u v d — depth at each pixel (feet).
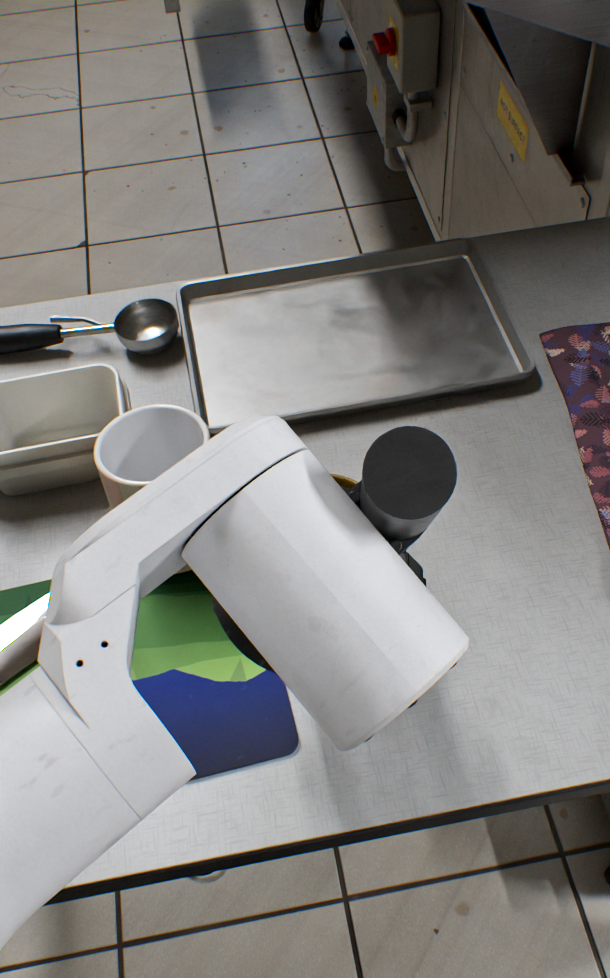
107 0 9.628
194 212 7.349
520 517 2.456
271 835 1.977
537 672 2.182
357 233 7.104
